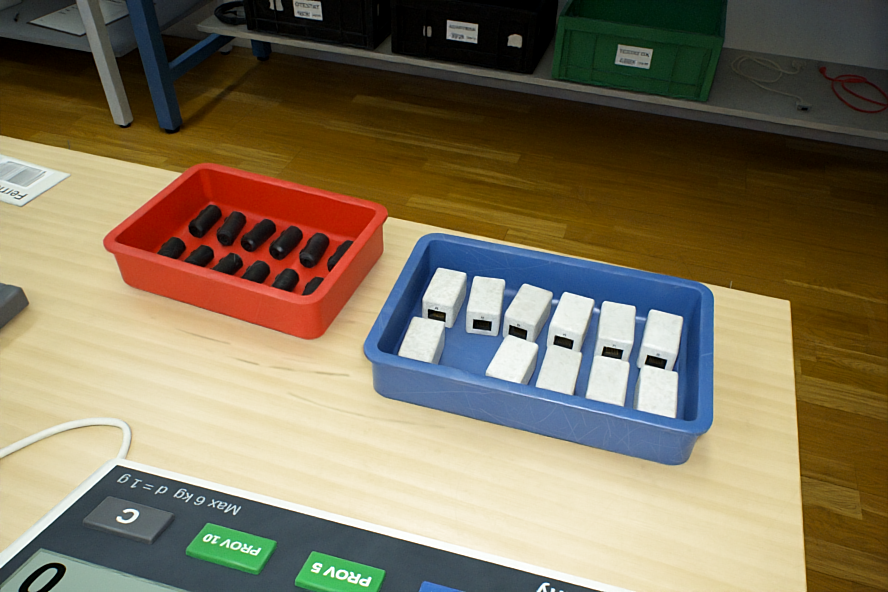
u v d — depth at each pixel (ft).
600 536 1.227
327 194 1.760
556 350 1.439
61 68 8.123
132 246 1.678
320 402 1.435
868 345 5.040
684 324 1.590
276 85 7.912
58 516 1.035
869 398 4.671
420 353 1.425
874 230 6.083
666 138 7.200
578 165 6.776
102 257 1.765
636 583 1.165
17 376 1.470
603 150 6.996
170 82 6.804
